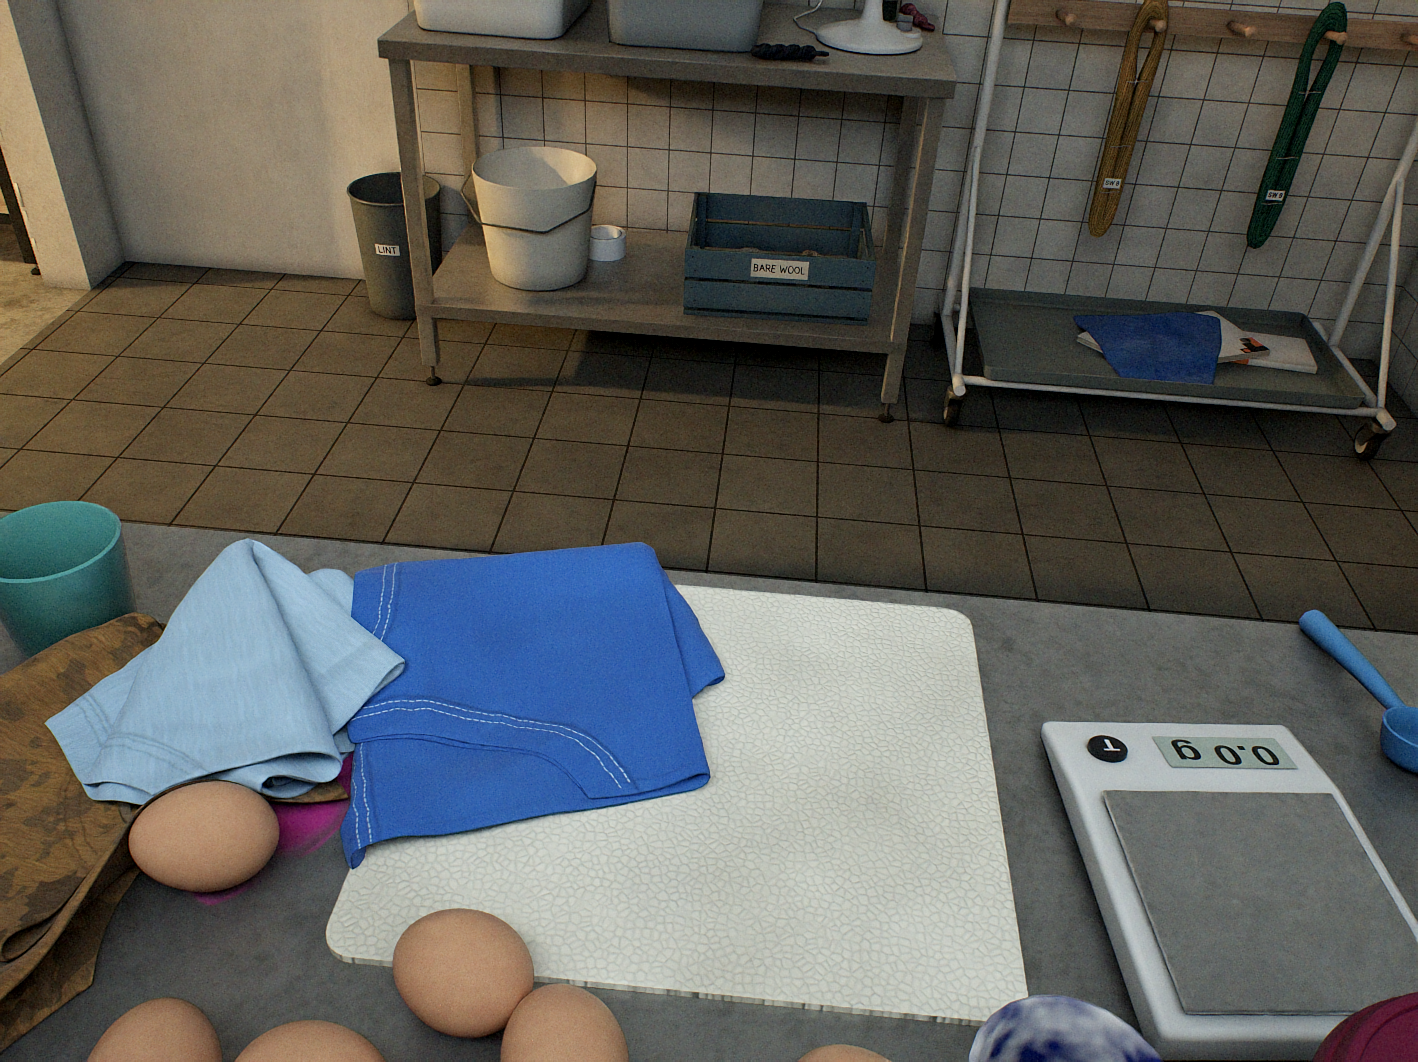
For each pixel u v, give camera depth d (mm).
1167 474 2464
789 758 554
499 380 2653
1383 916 467
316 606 580
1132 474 2458
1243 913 465
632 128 2752
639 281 2645
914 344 2895
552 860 500
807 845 513
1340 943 456
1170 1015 433
